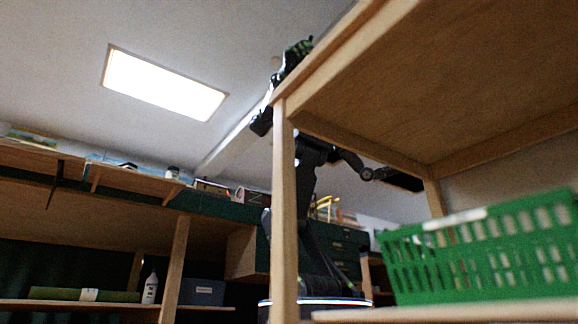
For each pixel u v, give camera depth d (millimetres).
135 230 2219
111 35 2893
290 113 918
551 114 1035
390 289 3882
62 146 4386
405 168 1254
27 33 2875
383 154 1202
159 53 3083
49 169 1371
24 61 3181
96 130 4307
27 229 2203
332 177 5651
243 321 3076
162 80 3418
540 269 657
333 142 1060
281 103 957
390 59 831
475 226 1190
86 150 4547
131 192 1601
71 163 1319
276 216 786
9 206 1775
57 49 3042
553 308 361
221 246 2661
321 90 826
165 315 1535
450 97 968
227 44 2982
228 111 3916
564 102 988
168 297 1577
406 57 824
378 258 3846
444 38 770
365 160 5066
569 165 1003
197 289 1773
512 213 524
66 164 1327
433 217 1266
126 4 2613
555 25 735
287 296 679
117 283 2616
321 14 2691
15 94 3638
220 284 1864
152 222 2044
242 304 3128
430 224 625
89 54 3097
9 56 3123
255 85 3490
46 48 3031
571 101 984
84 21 2760
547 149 1066
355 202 6794
